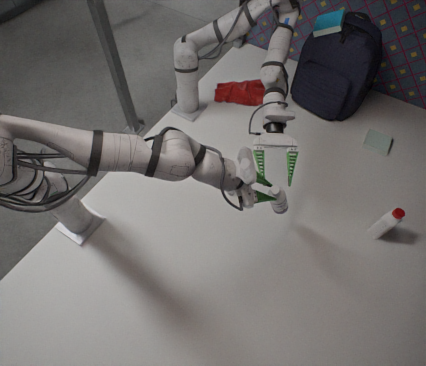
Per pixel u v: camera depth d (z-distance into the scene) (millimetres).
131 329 914
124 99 2048
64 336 901
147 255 1041
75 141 485
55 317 929
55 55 2864
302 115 1420
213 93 1494
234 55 1664
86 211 1037
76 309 943
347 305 961
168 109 2496
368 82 1228
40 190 809
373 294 981
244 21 1057
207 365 866
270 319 935
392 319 940
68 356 873
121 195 1169
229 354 882
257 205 1154
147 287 982
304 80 1319
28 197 754
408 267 1031
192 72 1202
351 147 1318
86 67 2775
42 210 508
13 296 961
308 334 914
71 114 2448
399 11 1226
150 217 1120
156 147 540
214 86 1522
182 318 933
